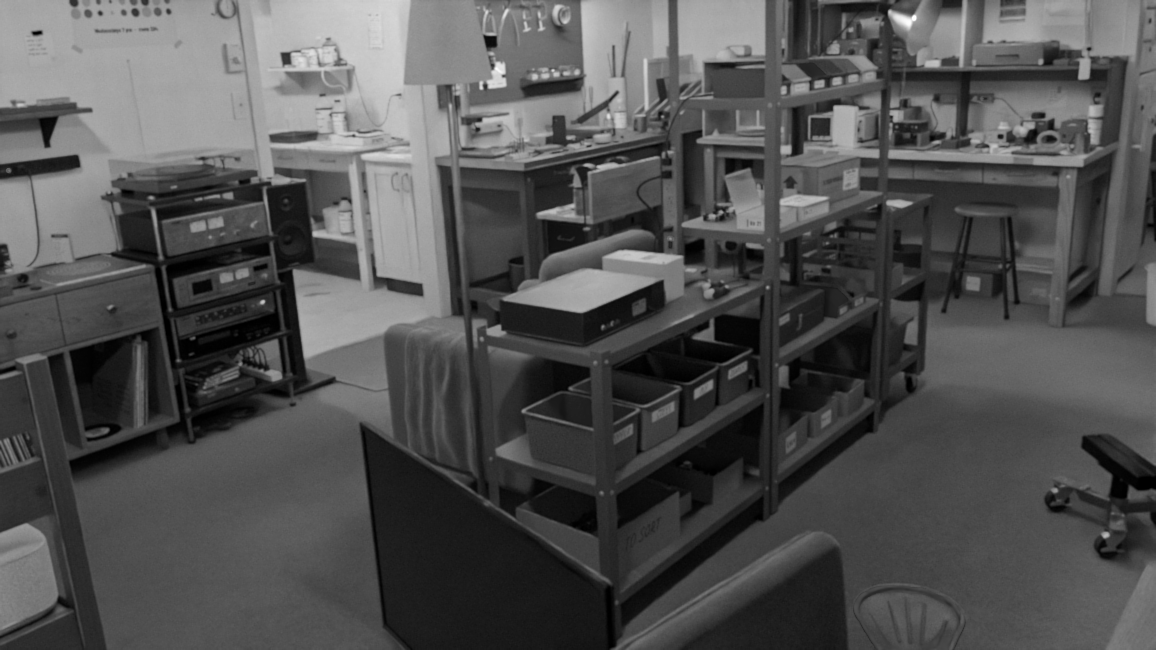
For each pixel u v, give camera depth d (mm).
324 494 3439
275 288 4104
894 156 5062
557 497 2829
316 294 6106
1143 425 3659
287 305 4373
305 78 6734
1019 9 5185
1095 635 2469
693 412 2764
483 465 2891
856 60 3382
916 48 3278
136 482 3608
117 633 2686
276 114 6933
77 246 3899
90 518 3350
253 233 3998
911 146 5181
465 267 2720
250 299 4056
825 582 1231
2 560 2002
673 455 2637
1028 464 3397
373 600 2781
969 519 3055
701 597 1150
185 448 3889
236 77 4320
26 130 3696
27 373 1940
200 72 4190
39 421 1971
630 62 6452
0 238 3679
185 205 4038
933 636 1853
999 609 2595
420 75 2493
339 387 4476
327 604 2773
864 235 6024
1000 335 4724
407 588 2382
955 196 5628
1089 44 4758
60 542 2046
